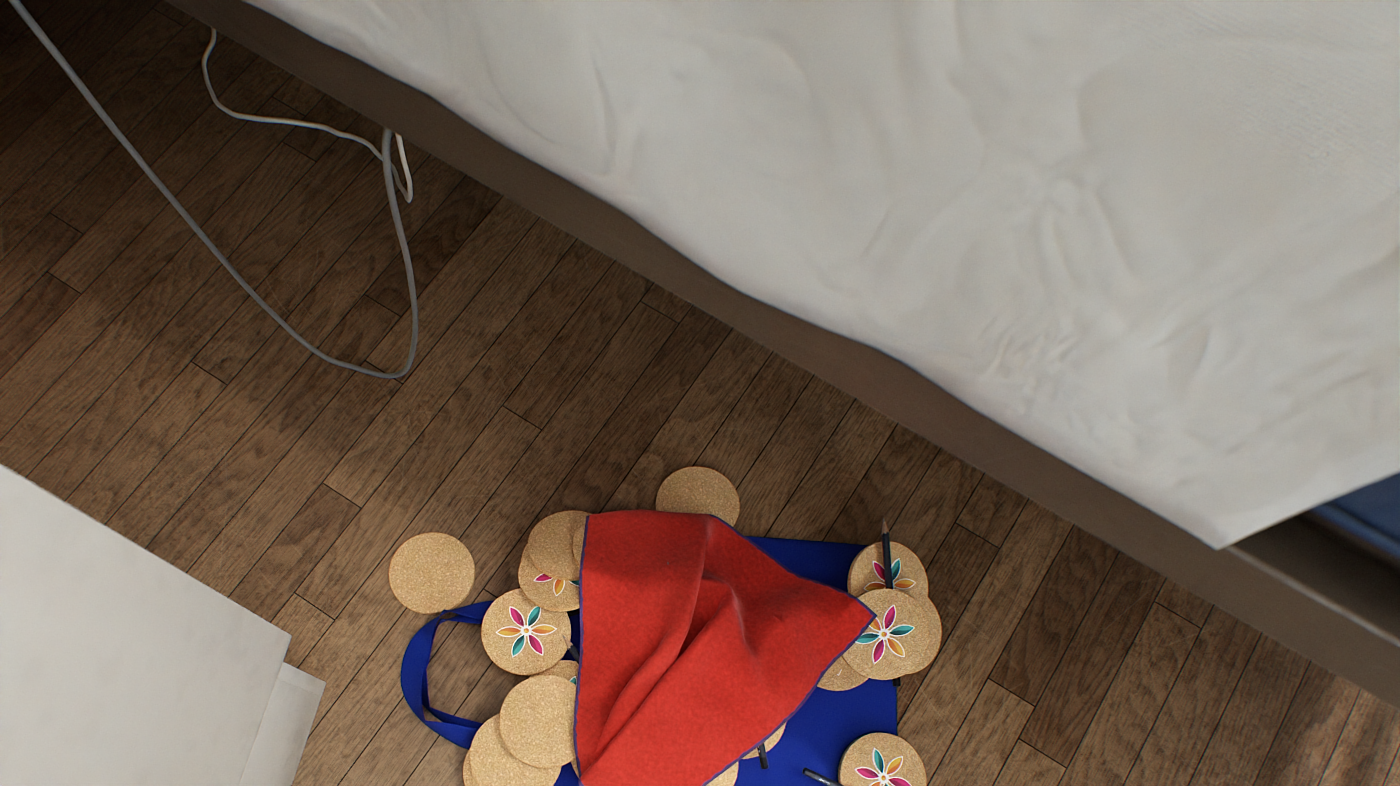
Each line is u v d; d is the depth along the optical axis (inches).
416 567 31.17
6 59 37.36
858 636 28.95
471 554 31.57
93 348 33.70
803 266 14.00
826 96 10.96
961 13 9.01
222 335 33.88
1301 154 8.37
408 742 29.77
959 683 30.44
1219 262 9.81
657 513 30.59
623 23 11.58
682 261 16.34
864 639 29.02
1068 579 31.48
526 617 29.84
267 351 33.71
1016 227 11.02
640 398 33.28
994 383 13.58
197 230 26.76
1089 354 11.87
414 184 35.80
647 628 28.66
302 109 36.77
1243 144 8.61
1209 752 29.86
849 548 31.52
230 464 32.45
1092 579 31.48
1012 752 29.81
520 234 35.20
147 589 17.71
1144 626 31.03
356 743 29.74
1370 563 14.21
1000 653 30.73
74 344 33.74
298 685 27.63
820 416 33.13
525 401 33.22
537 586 29.61
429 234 35.17
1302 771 29.71
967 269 12.07
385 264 34.78
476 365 33.61
